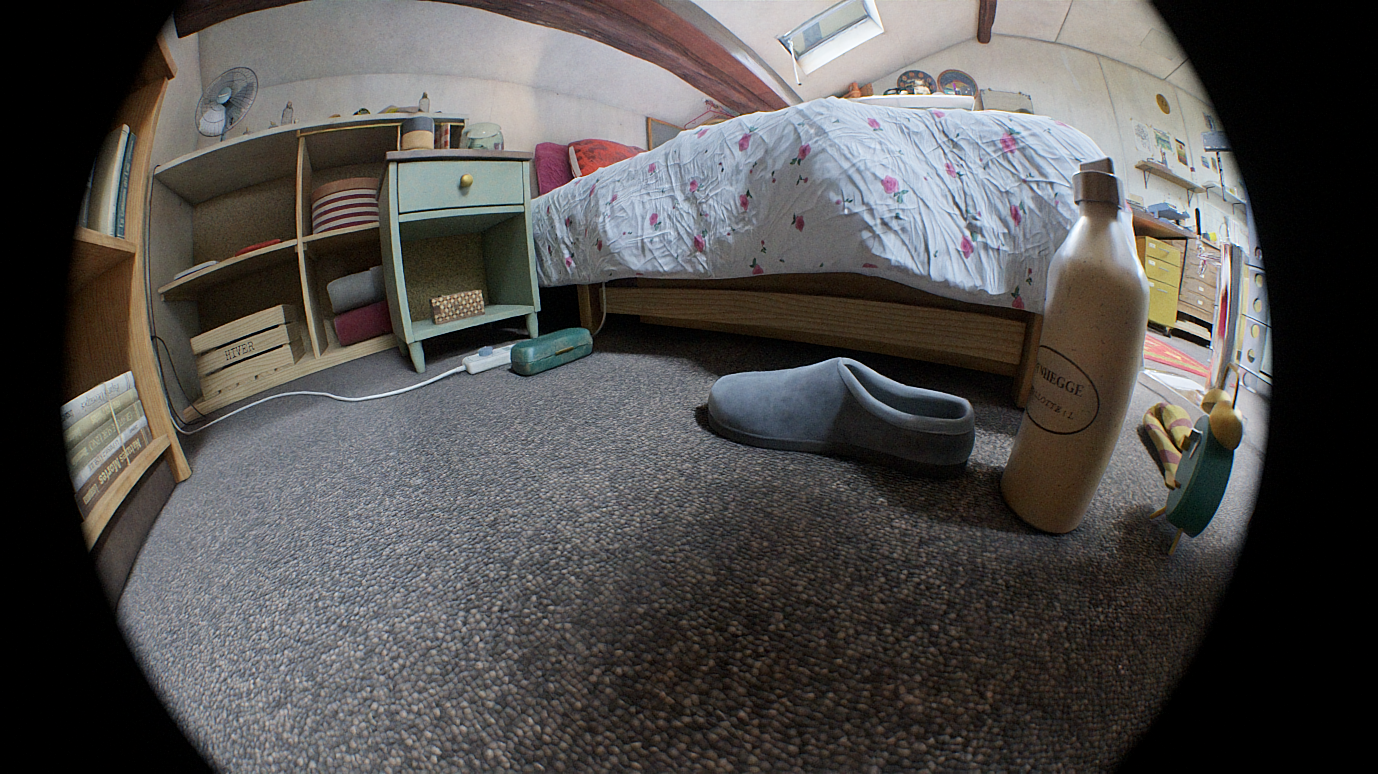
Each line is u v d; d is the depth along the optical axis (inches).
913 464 9.10
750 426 12.14
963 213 9.82
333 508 8.15
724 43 53.85
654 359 23.66
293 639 3.06
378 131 28.63
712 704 4.02
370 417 15.97
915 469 9.08
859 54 66.64
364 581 5.72
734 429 12.59
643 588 6.77
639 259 20.68
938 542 6.42
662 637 5.51
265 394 21.13
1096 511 4.36
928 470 8.79
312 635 3.50
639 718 3.81
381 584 5.82
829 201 12.31
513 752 2.87
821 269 14.34
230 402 18.22
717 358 23.00
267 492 7.78
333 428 14.36
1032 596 3.64
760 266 17.28
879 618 5.02
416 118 19.62
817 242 13.46
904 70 73.14
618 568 7.36
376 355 33.35
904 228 10.57
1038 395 5.78
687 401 16.65
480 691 3.92
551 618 5.89
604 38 43.38
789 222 14.62
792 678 4.27
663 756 3.09
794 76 76.63
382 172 19.67
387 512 8.58
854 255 12.07
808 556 7.15
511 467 11.67
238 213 20.05
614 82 63.86
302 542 6.16
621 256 20.99
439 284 33.89
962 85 61.03
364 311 34.62
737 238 17.24
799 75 76.36
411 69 35.06
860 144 11.29
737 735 3.37
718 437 13.18
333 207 27.43
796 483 9.97
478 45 38.34
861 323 18.00
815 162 12.50
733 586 6.64
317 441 12.72
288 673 2.16
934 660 3.61
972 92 56.62
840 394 10.51
